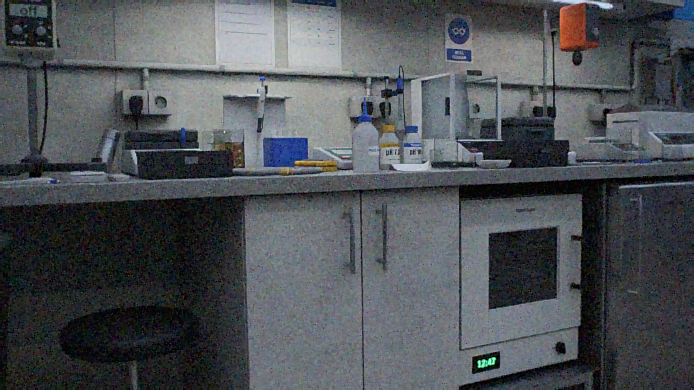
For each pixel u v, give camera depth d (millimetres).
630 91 3015
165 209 2042
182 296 2081
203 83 2078
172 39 2025
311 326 1550
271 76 2184
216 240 1695
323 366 1571
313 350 1556
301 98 2239
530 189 2237
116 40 1947
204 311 1858
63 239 1905
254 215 1469
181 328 1466
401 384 1680
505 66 2653
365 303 1617
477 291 1866
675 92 3113
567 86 2788
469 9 2554
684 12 2865
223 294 1654
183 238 2073
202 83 2076
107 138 1790
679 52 3077
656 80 2974
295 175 1518
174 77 2034
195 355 2000
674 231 2107
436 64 2494
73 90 1897
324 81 2277
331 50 2279
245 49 2134
